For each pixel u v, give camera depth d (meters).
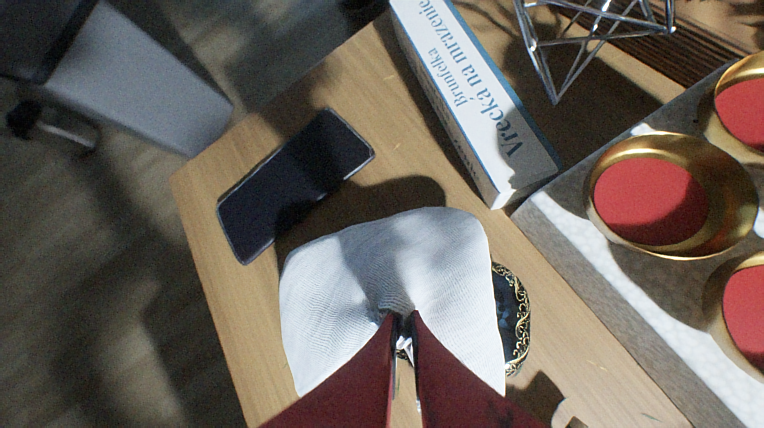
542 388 0.183
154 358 1.148
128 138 1.589
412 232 0.196
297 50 1.410
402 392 0.204
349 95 0.291
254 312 0.253
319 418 0.059
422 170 0.246
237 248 0.266
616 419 0.169
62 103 1.033
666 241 0.127
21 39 0.755
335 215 0.258
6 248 1.620
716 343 0.112
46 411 1.225
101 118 1.061
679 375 0.138
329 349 0.163
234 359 0.246
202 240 0.292
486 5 0.275
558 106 0.229
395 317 0.138
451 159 0.242
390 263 0.165
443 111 0.220
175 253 1.269
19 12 0.751
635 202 0.135
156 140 1.132
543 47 0.247
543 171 0.174
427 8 0.234
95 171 1.590
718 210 0.125
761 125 0.129
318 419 0.058
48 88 0.824
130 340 1.206
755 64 0.133
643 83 0.216
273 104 0.317
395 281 0.153
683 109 0.151
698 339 0.125
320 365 0.164
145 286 1.264
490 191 0.192
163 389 1.099
